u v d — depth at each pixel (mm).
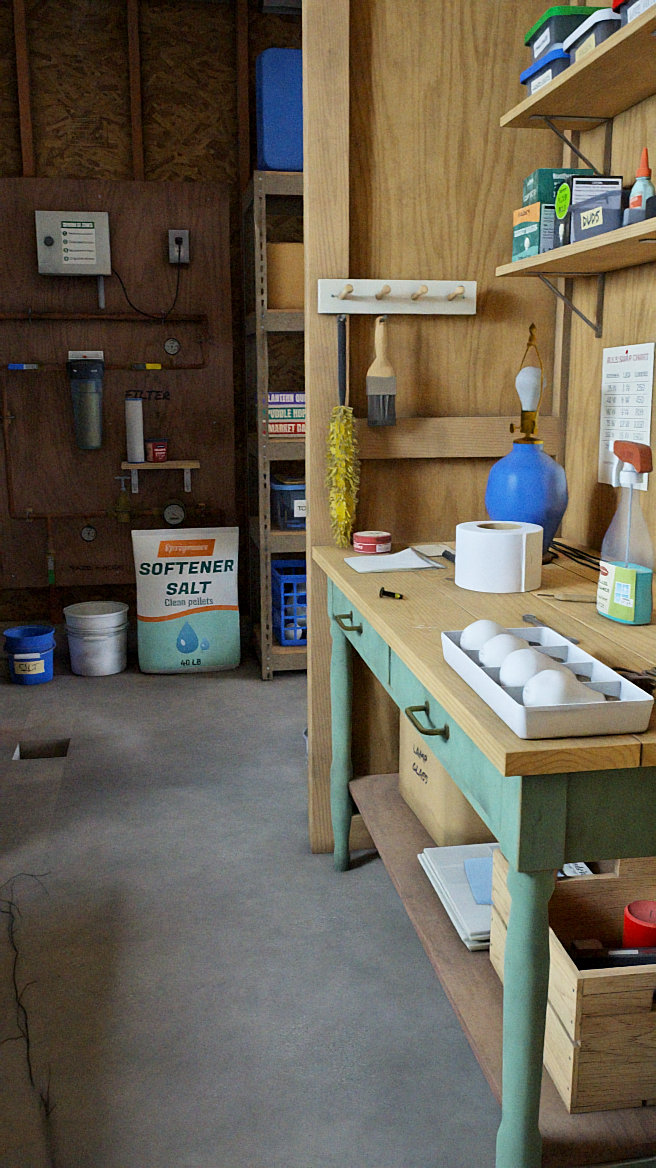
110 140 3797
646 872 1556
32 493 3907
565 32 1975
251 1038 1723
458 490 2307
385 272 2178
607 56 1607
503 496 1938
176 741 3125
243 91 3759
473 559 1735
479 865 1780
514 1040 1120
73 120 3761
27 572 3965
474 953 1582
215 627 3831
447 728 1303
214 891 2215
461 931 1607
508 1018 1121
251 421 3992
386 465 2265
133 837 2475
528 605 1631
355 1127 1518
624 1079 1238
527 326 2256
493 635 1252
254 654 4097
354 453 2155
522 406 1960
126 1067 1652
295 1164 1447
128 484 3963
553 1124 1221
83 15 3695
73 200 3718
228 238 3840
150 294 3832
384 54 2087
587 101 1871
